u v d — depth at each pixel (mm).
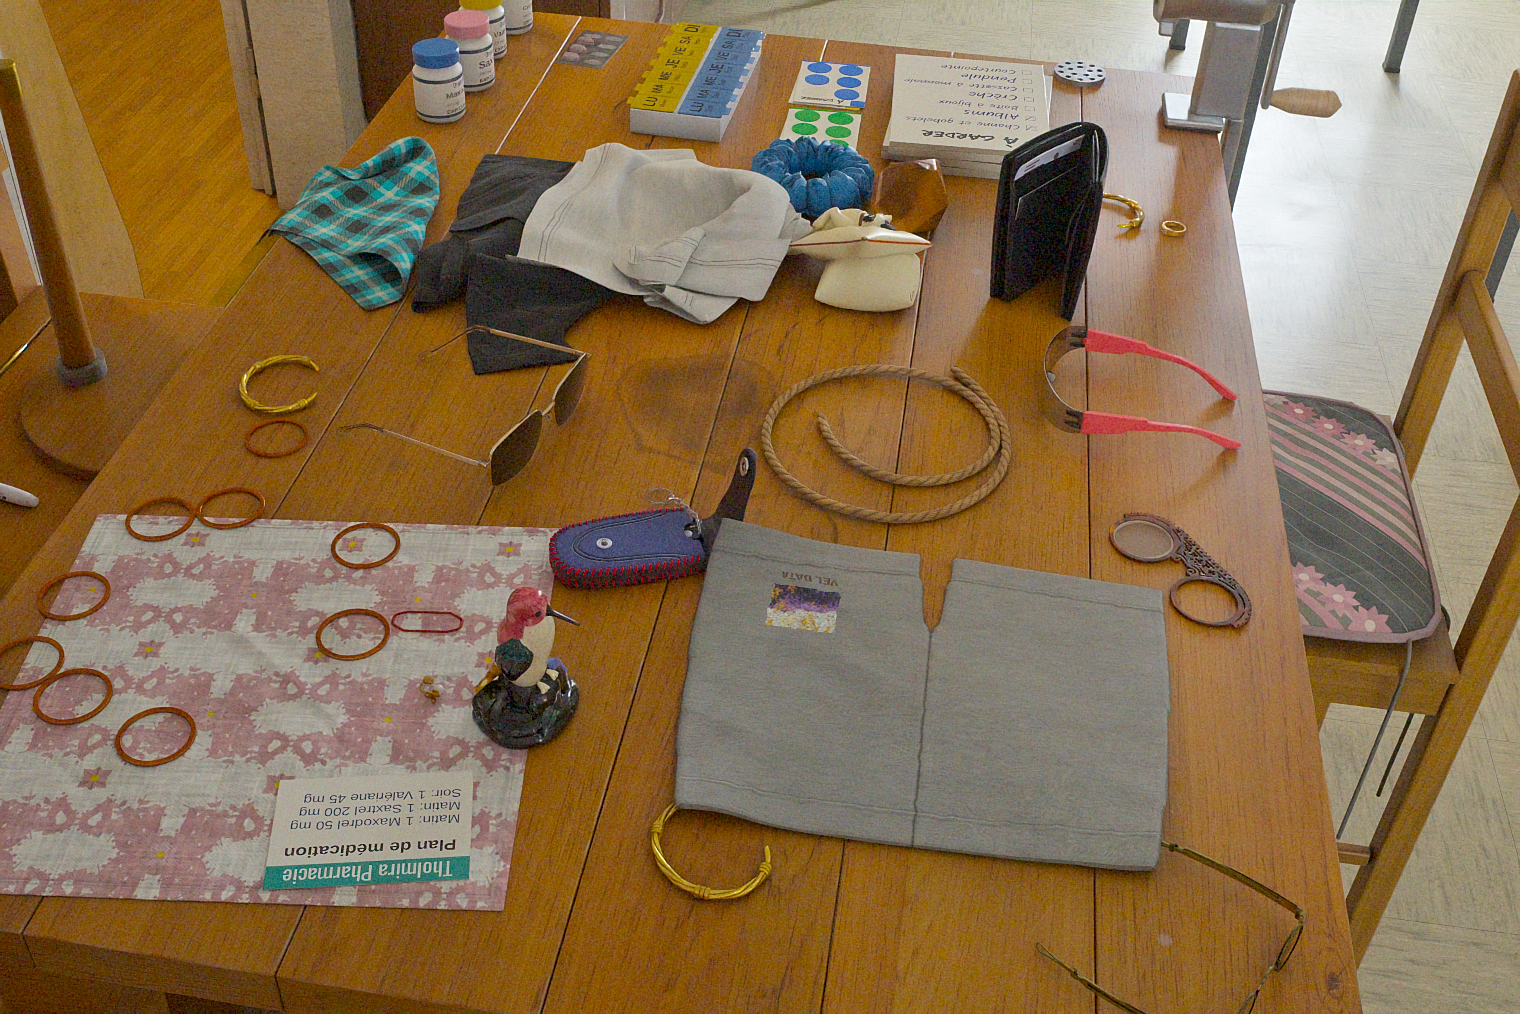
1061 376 1215
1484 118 3398
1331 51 3645
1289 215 3014
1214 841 869
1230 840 870
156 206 2873
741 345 1231
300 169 2822
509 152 1466
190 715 909
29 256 1844
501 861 839
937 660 963
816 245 1273
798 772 891
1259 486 1118
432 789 873
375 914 810
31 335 1720
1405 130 3332
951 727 922
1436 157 3238
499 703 900
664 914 818
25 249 1770
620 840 854
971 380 1192
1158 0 1495
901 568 1029
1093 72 1644
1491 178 1484
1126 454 1141
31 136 1468
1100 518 1083
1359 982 1685
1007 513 1084
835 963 799
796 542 1032
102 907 806
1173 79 1654
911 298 1256
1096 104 1597
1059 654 972
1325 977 802
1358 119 3363
